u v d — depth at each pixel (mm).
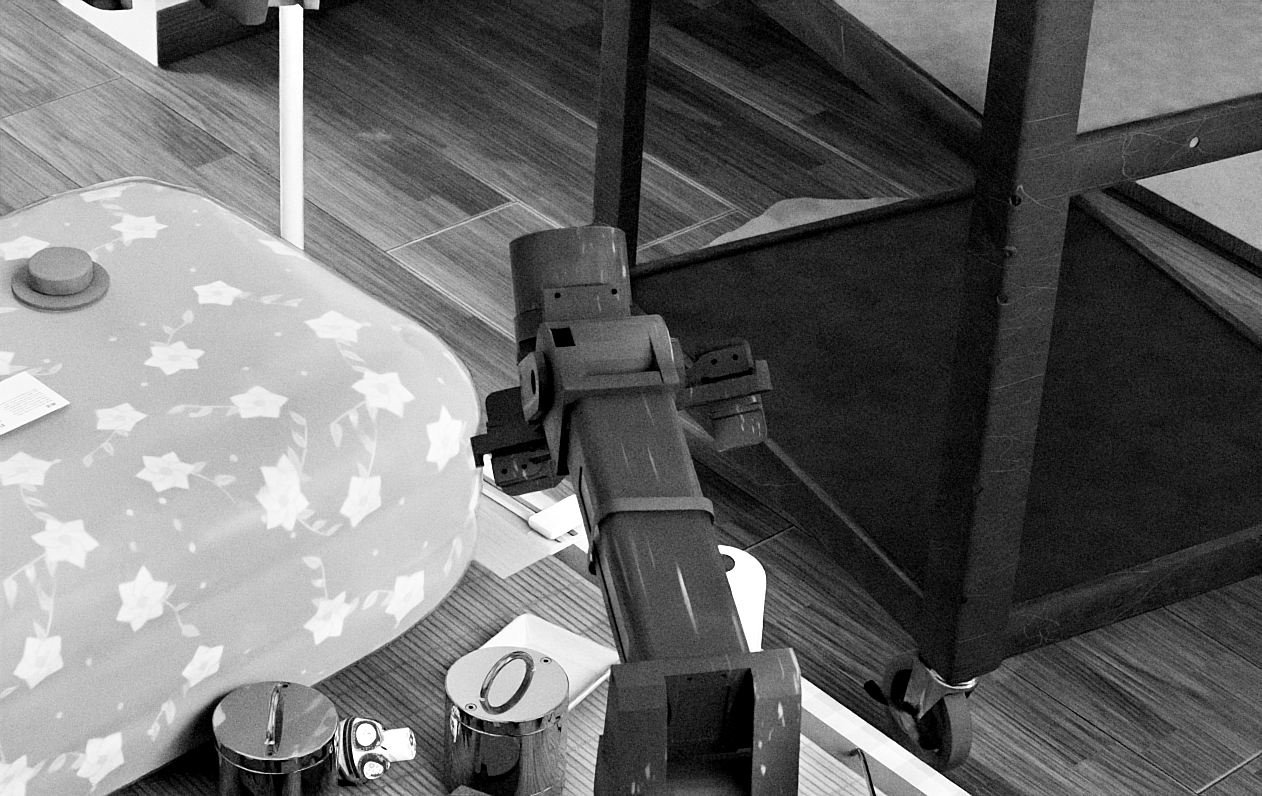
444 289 3579
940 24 2702
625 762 1445
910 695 2870
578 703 2168
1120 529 2915
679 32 4143
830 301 3224
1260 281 3686
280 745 1989
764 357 3129
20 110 3887
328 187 3759
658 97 3988
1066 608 2819
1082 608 2830
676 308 3197
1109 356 3164
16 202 3698
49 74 3969
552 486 1814
